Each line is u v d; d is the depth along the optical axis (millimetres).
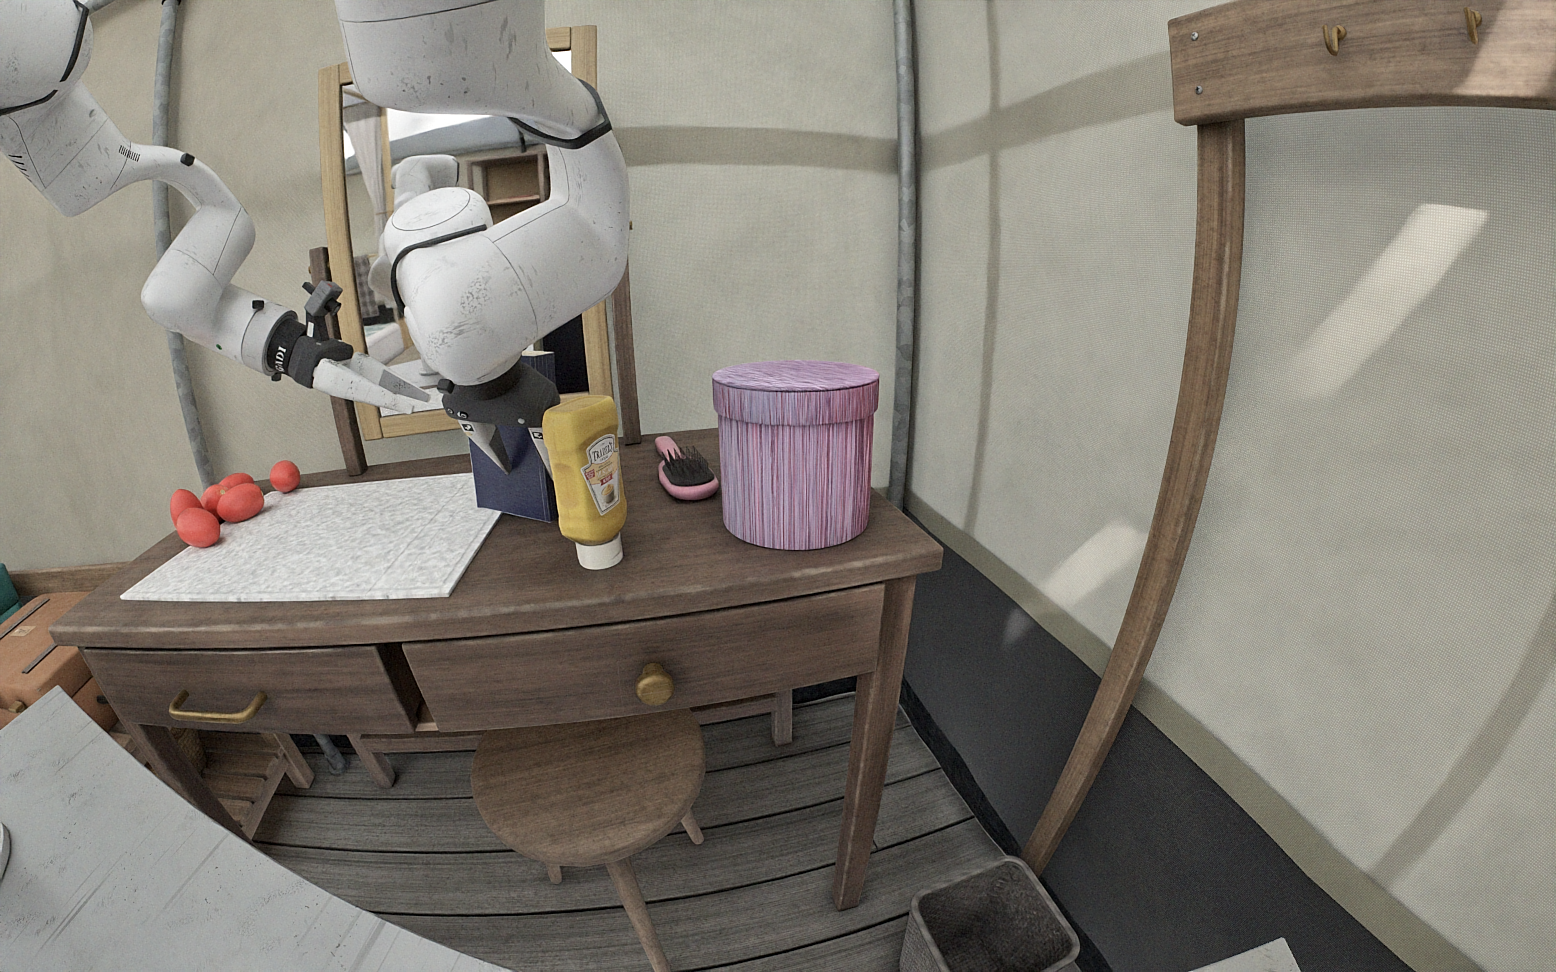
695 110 759
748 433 460
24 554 543
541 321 281
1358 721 253
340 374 413
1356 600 270
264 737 794
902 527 523
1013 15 544
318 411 747
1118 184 471
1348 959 189
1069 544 638
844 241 901
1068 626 641
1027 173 608
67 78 101
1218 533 416
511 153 616
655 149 767
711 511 570
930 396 954
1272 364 343
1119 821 533
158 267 273
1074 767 551
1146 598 454
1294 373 322
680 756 614
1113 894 516
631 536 515
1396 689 224
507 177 629
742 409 450
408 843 805
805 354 958
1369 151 206
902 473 1031
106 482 623
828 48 766
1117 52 407
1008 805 771
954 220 787
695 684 466
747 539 499
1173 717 463
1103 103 453
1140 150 428
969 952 645
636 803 542
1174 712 462
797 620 468
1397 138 180
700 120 767
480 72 146
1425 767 185
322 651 362
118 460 623
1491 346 150
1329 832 254
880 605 488
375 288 633
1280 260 314
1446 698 180
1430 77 114
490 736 621
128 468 637
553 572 448
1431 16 93
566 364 760
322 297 414
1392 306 224
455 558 459
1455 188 149
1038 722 701
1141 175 438
